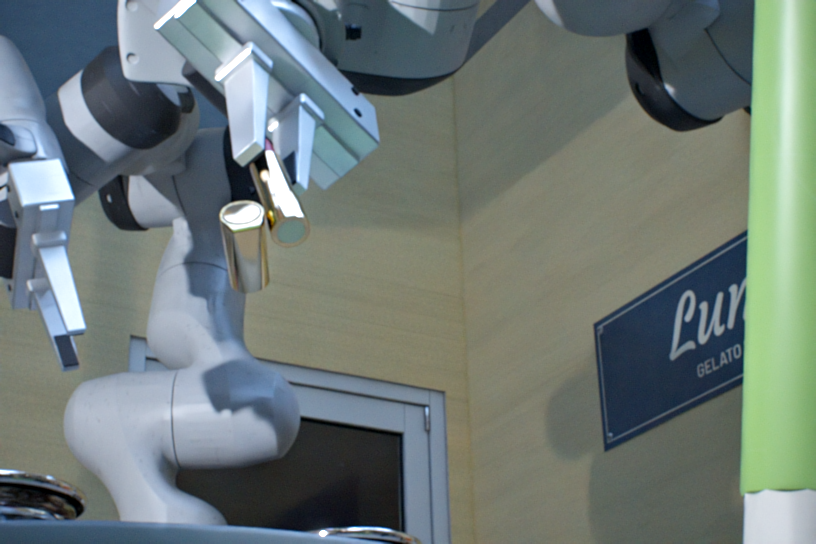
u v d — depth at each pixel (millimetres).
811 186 167
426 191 4708
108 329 3960
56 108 1343
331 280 4388
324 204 4485
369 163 4636
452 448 4369
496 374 4350
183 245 1734
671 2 1119
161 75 858
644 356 3727
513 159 4501
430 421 4381
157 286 1711
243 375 1576
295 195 683
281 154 748
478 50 4838
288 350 4217
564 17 1098
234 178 1720
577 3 1076
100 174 1362
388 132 4725
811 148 168
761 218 171
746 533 164
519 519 4095
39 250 1189
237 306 1698
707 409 3476
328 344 4294
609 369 3850
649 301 3753
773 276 167
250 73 750
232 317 1674
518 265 4357
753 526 163
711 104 1220
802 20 173
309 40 828
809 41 172
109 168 1361
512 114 4559
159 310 1668
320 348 4274
